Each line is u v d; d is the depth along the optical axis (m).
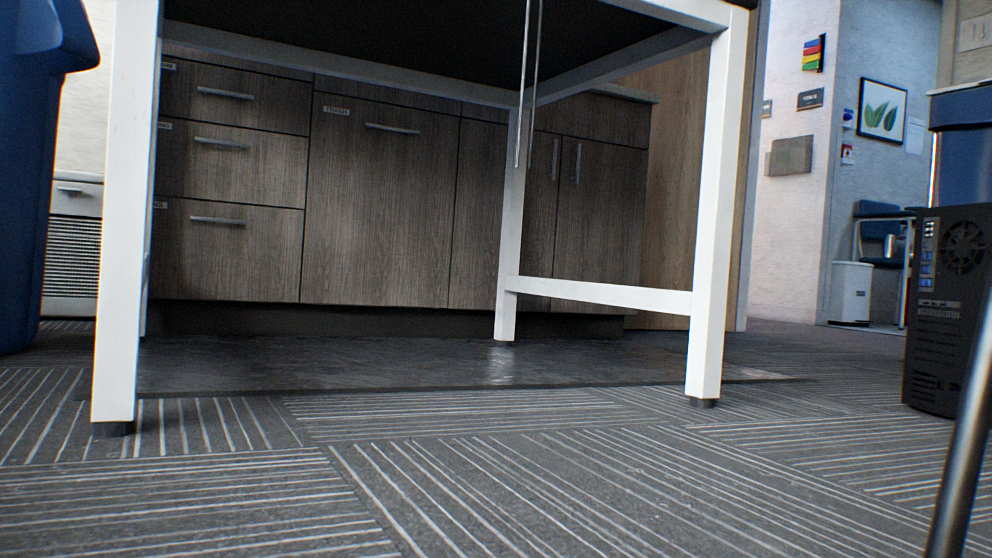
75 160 2.147
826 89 4.405
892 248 4.785
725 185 1.290
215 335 1.836
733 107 1.289
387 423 1.007
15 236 1.327
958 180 2.020
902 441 1.131
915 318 1.436
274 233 1.859
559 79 1.818
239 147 1.805
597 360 1.873
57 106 1.417
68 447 0.787
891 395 1.629
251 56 1.689
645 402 1.318
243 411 1.019
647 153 2.437
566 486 0.772
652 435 1.049
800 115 4.574
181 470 0.735
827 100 4.394
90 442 0.812
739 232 3.280
